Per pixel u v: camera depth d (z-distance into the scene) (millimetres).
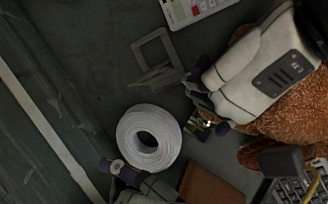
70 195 431
